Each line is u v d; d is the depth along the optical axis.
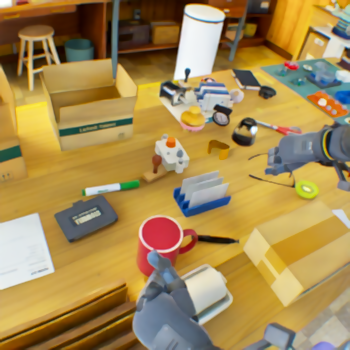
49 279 0.557
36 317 0.505
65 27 2.855
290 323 0.566
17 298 0.521
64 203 0.683
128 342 0.469
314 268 0.561
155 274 0.367
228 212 0.738
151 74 3.054
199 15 2.461
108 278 0.577
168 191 0.756
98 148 0.828
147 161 0.822
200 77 1.215
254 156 0.891
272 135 1.002
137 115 0.965
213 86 1.050
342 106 1.192
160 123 0.954
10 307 0.507
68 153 0.797
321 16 2.627
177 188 0.727
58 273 0.568
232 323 0.552
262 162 0.894
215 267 0.629
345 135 0.520
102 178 0.753
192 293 0.506
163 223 0.567
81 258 0.598
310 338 1.432
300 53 3.023
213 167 0.846
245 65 3.563
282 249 0.579
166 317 0.318
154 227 0.558
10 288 0.531
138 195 0.732
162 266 0.359
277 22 3.843
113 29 2.537
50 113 0.806
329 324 1.494
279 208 0.774
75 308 0.493
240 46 3.926
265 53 3.940
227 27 3.570
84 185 0.728
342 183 0.563
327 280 0.623
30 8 2.018
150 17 3.348
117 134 0.846
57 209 0.669
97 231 0.645
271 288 0.613
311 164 0.924
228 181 0.815
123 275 0.585
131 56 3.272
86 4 2.654
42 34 2.343
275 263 0.582
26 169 0.700
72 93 0.851
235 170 0.851
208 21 2.486
